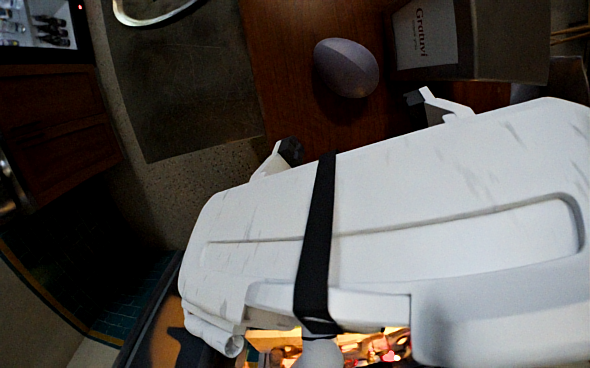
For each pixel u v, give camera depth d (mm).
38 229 789
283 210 81
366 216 57
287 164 140
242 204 101
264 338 784
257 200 96
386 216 54
